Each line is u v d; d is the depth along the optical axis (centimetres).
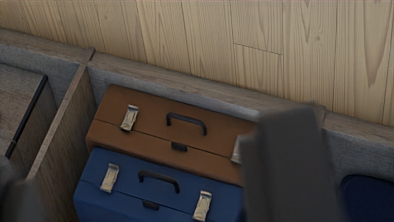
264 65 182.4
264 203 5.0
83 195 184.8
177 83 193.9
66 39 208.3
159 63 198.6
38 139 213.8
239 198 177.0
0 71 216.9
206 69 192.4
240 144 5.6
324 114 181.6
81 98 202.3
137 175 185.7
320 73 176.1
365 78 170.9
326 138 181.5
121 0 187.7
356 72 170.8
